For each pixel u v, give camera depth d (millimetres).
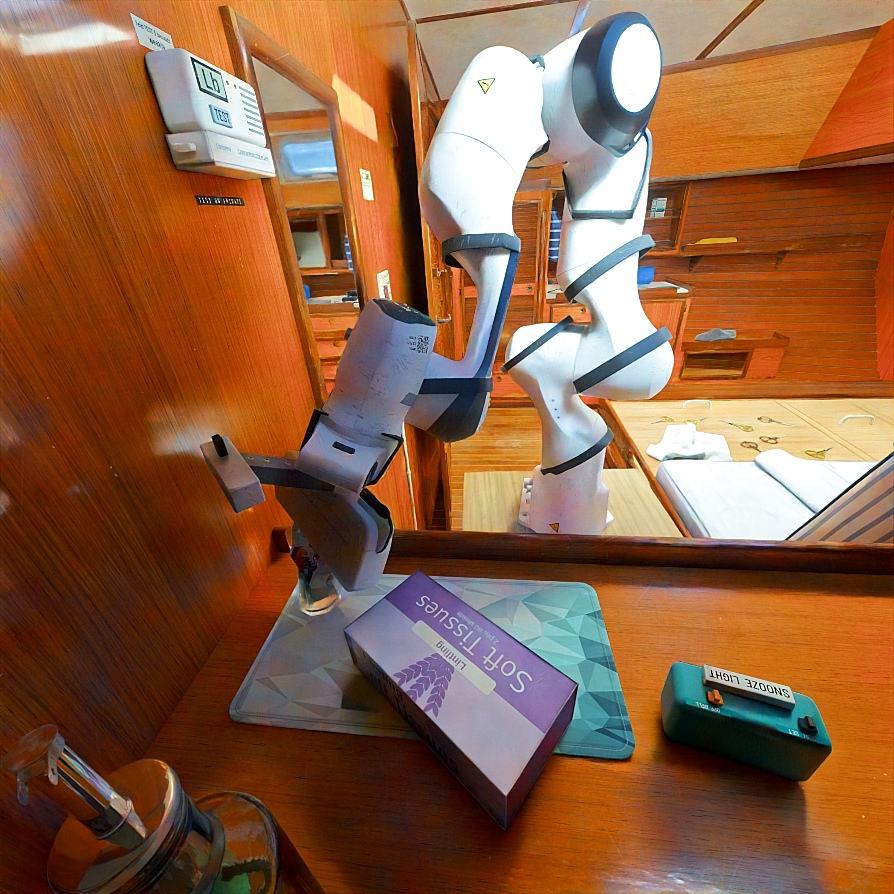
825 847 285
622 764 335
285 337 605
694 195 2693
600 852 290
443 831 305
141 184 361
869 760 327
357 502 415
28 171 274
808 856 281
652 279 2805
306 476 399
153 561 374
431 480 1931
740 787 317
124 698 345
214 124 391
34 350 278
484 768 287
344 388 389
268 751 360
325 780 338
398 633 386
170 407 393
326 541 419
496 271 451
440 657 362
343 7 827
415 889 279
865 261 2517
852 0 1454
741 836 292
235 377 490
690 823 300
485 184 420
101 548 325
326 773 342
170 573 393
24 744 105
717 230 2725
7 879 263
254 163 455
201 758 358
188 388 416
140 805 129
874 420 1581
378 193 1070
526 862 288
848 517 574
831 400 1805
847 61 1733
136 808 128
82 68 309
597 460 681
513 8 1402
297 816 318
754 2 1431
